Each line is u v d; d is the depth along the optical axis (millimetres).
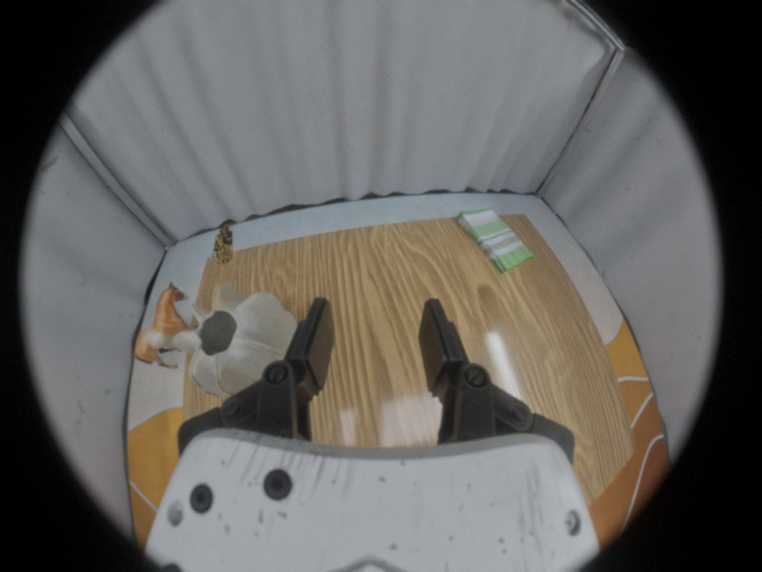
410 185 589
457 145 497
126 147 226
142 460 190
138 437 215
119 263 320
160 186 360
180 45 135
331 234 516
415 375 339
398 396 320
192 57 164
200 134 306
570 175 510
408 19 201
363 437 283
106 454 138
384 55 268
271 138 393
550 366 331
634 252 326
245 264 465
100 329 240
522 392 310
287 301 413
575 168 478
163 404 271
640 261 309
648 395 235
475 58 273
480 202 615
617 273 397
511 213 596
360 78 310
